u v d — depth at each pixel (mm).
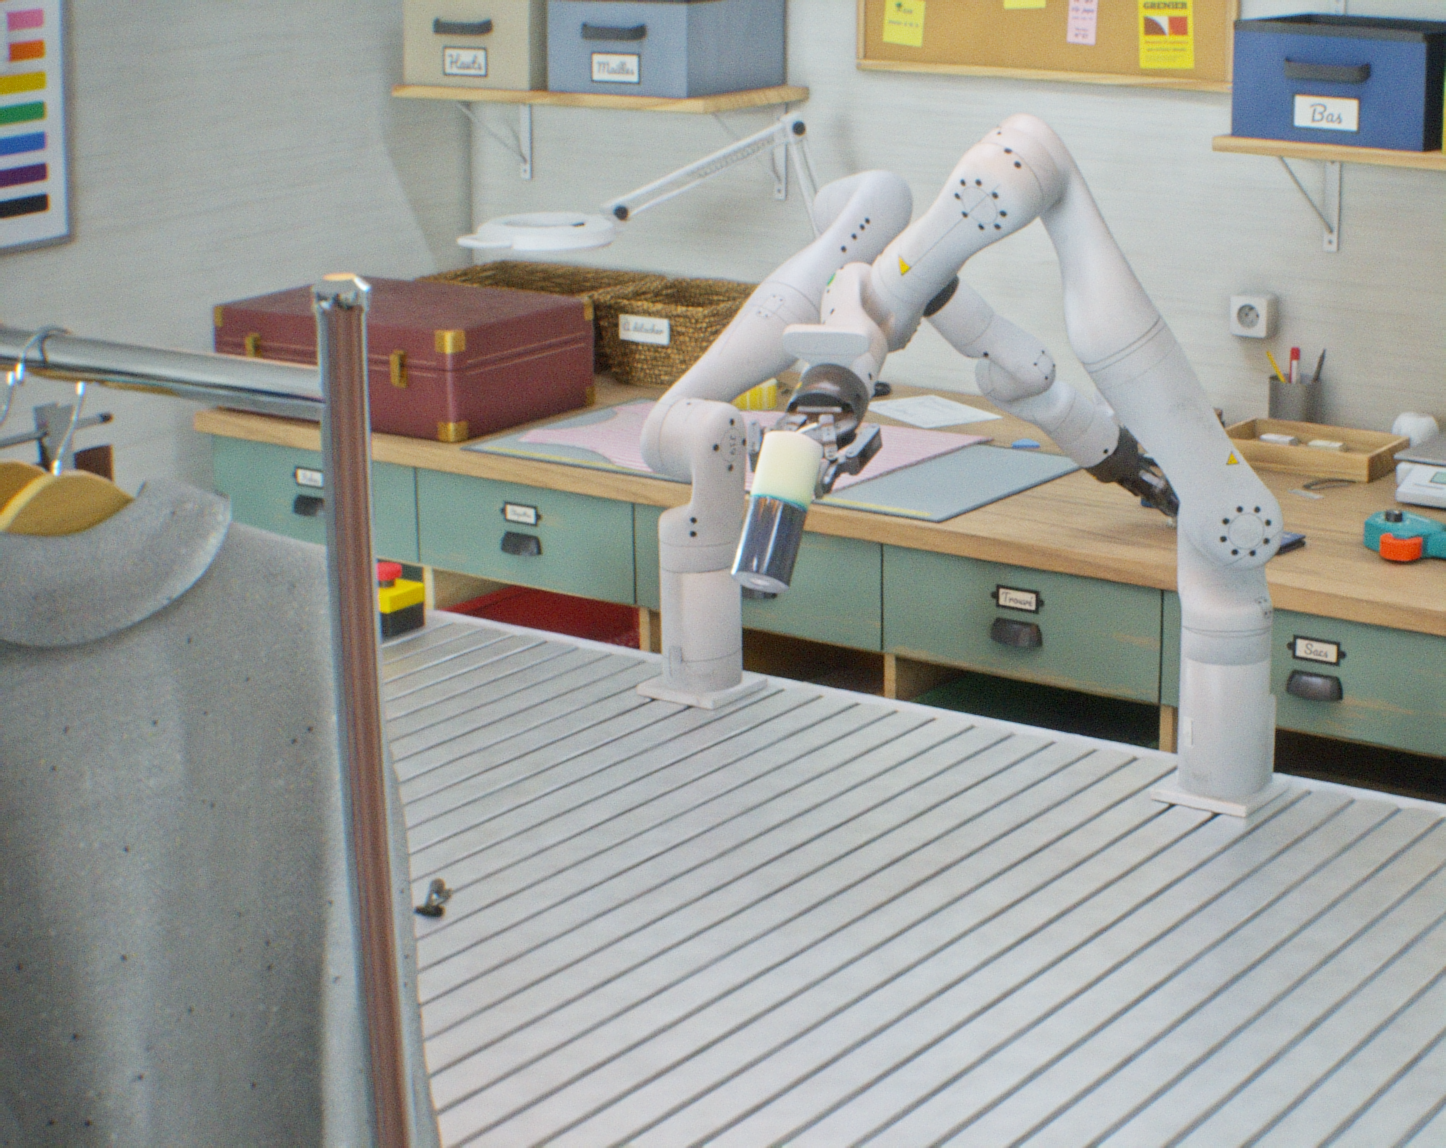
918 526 3813
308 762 1629
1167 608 3667
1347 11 4225
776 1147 2152
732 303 4645
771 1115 2194
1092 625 3731
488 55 4721
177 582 1479
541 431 4329
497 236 4152
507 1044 2307
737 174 4873
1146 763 3036
